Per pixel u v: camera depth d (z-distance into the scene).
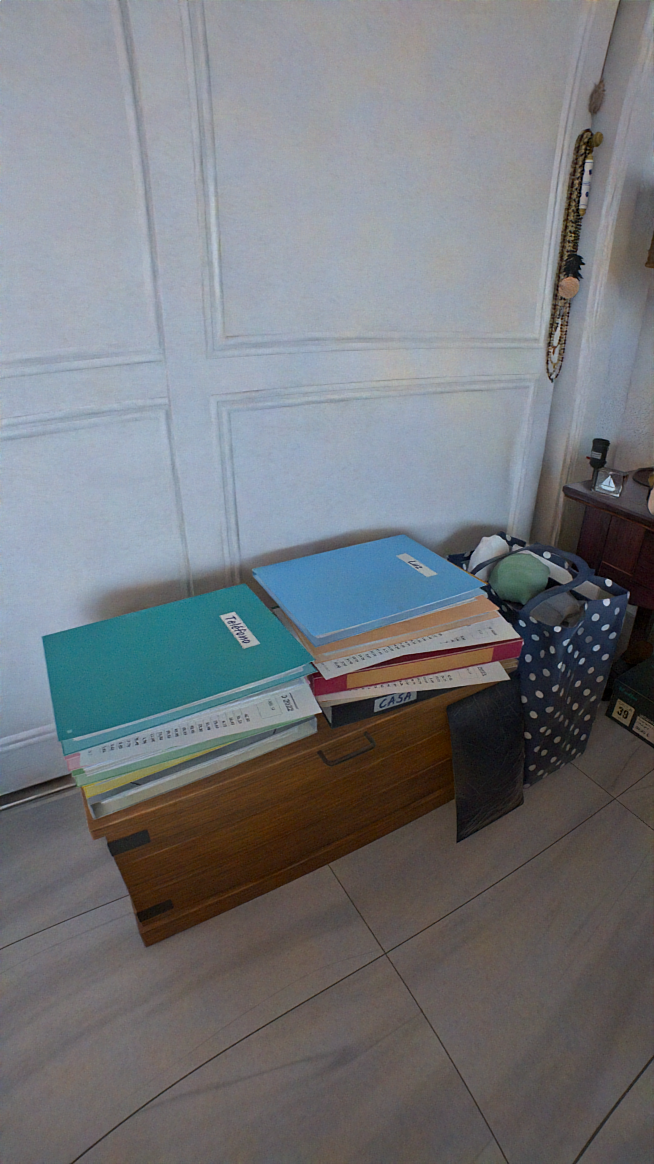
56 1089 0.631
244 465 0.970
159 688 0.636
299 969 0.760
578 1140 0.594
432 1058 0.655
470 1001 0.715
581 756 1.150
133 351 0.825
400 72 0.797
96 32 0.636
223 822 0.752
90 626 0.756
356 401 1.028
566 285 1.129
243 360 0.886
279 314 0.881
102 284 0.761
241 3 0.665
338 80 0.759
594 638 0.980
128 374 0.838
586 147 1.018
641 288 1.257
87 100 0.656
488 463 1.277
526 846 0.951
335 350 0.954
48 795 1.047
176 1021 0.693
